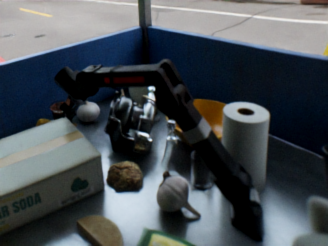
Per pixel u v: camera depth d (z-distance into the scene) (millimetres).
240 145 767
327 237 499
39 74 1240
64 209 829
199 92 1262
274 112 983
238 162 705
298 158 909
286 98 938
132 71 759
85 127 1230
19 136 993
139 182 869
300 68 882
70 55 1296
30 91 1235
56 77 926
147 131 1014
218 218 735
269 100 989
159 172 923
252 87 1035
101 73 820
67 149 891
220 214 745
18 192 756
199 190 828
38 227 779
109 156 1032
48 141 943
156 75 700
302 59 872
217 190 819
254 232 688
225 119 795
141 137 966
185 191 736
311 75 864
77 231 752
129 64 1474
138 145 960
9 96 1194
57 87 1296
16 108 1219
